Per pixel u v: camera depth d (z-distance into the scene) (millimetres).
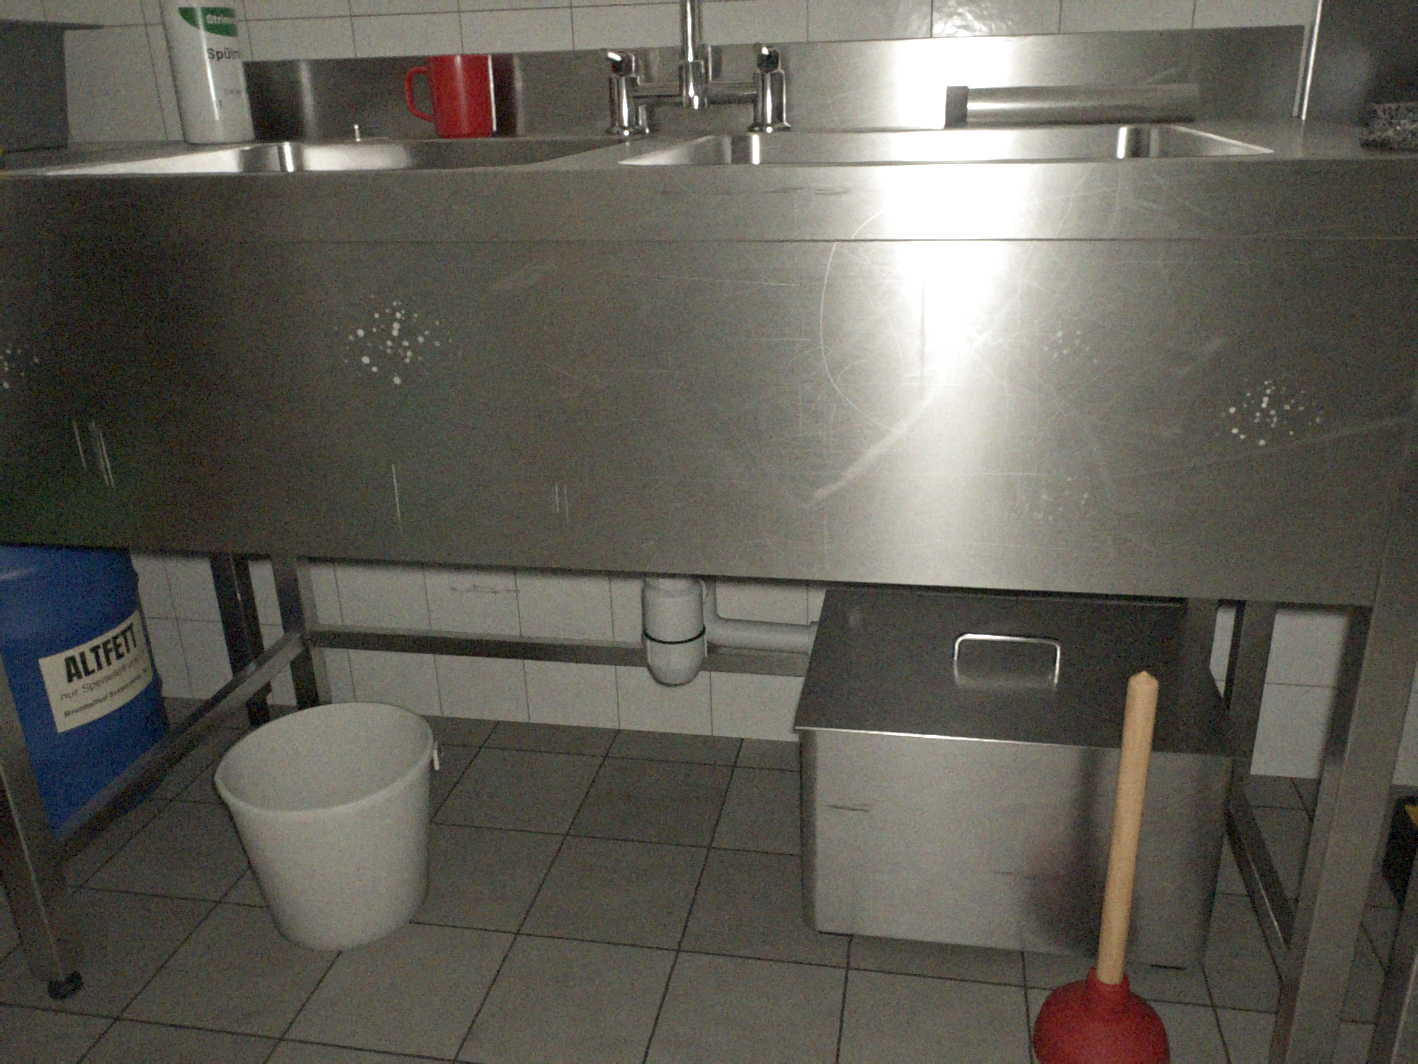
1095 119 1342
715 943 1396
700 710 1822
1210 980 1318
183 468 1047
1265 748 1676
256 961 1389
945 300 874
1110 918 1153
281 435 1017
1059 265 850
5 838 1255
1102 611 1538
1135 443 887
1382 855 1515
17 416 1058
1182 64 1364
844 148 1364
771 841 1579
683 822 1625
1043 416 892
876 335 893
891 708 1319
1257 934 1385
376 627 1819
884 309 884
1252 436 870
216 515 1059
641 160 1030
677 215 861
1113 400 879
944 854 1321
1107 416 884
